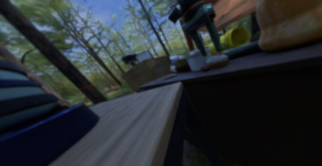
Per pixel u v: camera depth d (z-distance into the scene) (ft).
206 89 0.936
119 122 0.348
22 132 0.225
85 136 0.332
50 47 5.801
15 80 0.304
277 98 0.629
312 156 0.739
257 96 0.696
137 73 3.404
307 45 0.606
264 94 0.660
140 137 0.217
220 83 0.805
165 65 3.257
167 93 0.506
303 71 0.486
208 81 0.863
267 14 0.616
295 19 0.550
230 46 1.644
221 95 0.877
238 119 0.940
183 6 0.679
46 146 0.247
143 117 0.317
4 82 0.276
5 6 4.873
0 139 0.201
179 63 1.525
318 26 0.512
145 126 0.257
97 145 0.248
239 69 0.619
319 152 0.690
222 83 0.794
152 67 2.816
